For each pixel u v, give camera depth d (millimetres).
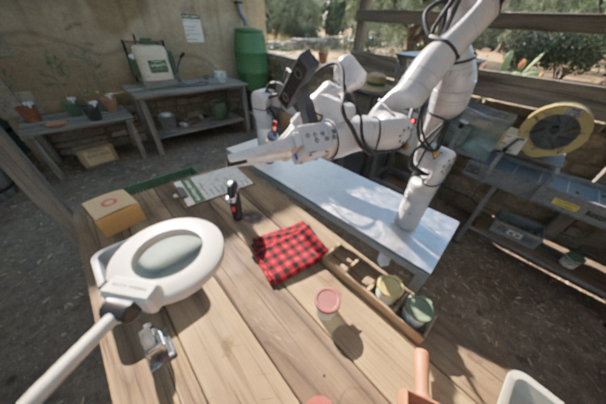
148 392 456
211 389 466
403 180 2748
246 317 581
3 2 2002
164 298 266
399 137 463
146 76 2686
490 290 1658
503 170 1538
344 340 552
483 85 1736
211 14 3061
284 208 928
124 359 497
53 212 1310
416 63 445
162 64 2720
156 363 492
